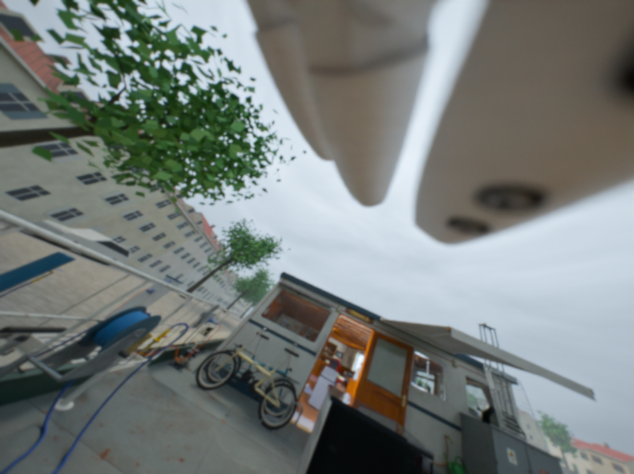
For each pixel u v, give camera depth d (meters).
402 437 0.966
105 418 1.208
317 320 7.614
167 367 2.295
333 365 4.865
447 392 3.166
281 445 1.900
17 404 1.024
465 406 3.069
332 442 0.949
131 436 1.177
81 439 1.014
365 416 1.027
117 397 1.430
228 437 1.619
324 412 1.141
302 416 2.949
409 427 2.745
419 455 0.919
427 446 2.634
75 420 1.098
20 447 0.853
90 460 0.941
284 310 9.705
